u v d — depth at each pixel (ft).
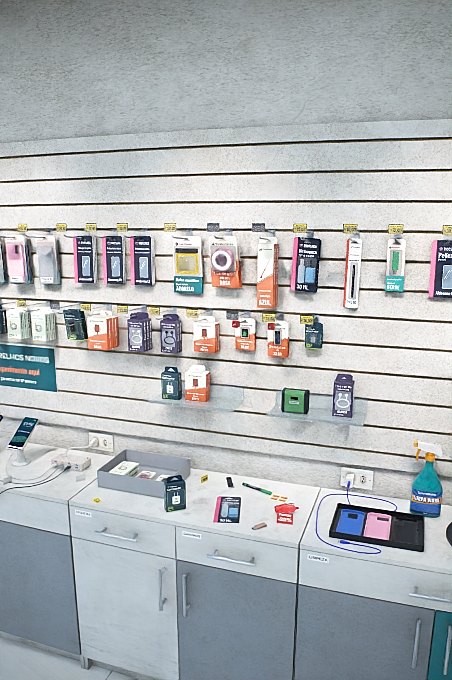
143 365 7.556
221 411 7.315
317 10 6.023
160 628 6.704
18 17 7.200
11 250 7.639
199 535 6.242
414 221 6.092
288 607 6.061
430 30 5.707
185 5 6.473
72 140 7.235
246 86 6.440
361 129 6.077
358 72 6.021
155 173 6.955
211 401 7.333
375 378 6.577
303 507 6.626
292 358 6.859
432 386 6.381
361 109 6.089
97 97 7.065
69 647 7.281
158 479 7.316
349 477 6.830
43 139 7.436
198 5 6.425
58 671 7.308
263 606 6.162
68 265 7.627
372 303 6.417
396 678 5.811
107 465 7.315
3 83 7.467
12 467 7.665
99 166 7.183
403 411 6.546
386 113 6.015
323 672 6.087
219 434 7.392
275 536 6.008
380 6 5.812
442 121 5.799
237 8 6.291
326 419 6.873
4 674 7.223
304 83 6.227
